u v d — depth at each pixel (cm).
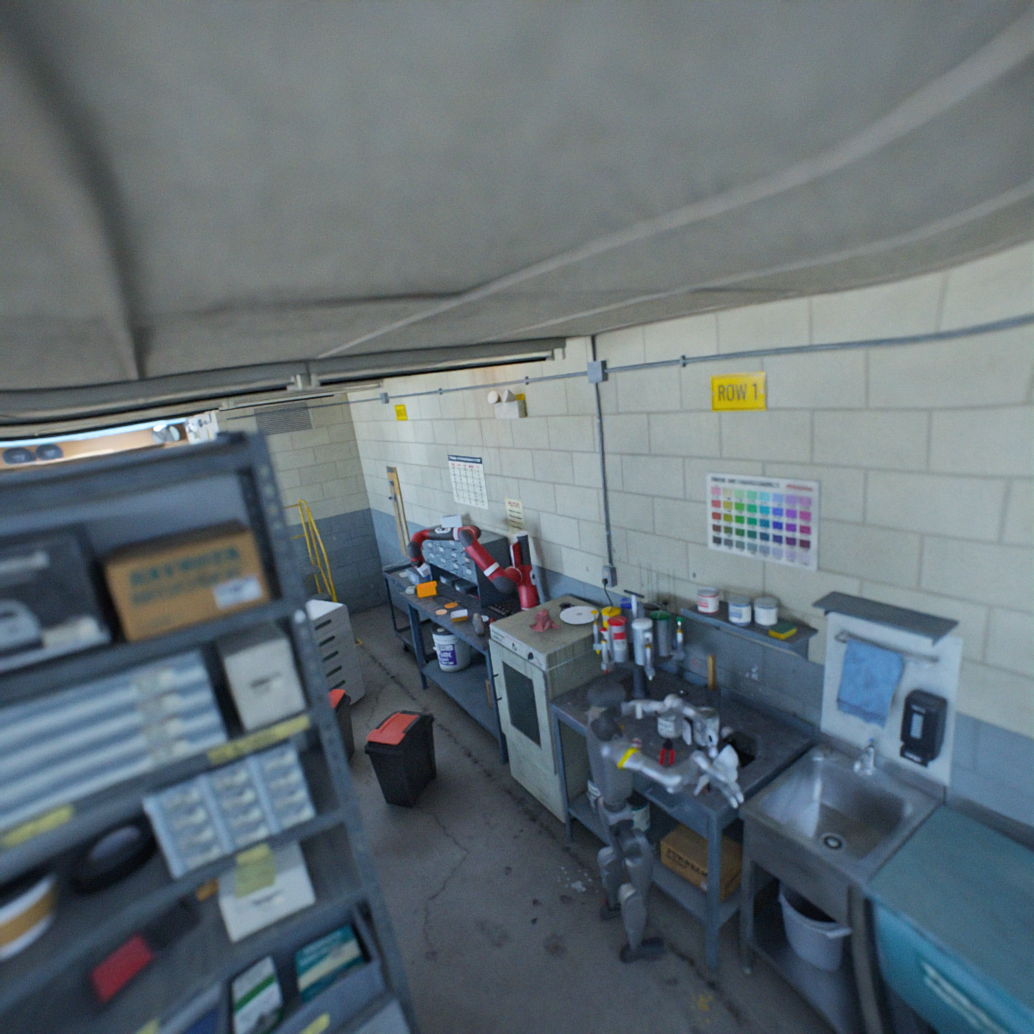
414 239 62.6
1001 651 168.9
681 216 65.5
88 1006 121.6
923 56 39.7
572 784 313.0
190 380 187.2
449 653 464.2
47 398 166.8
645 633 249.3
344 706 392.8
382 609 684.5
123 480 95.9
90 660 97.3
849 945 214.6
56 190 39.1
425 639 543.8
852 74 37.8
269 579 130.1
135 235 47.6
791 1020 212.8
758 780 214.3
